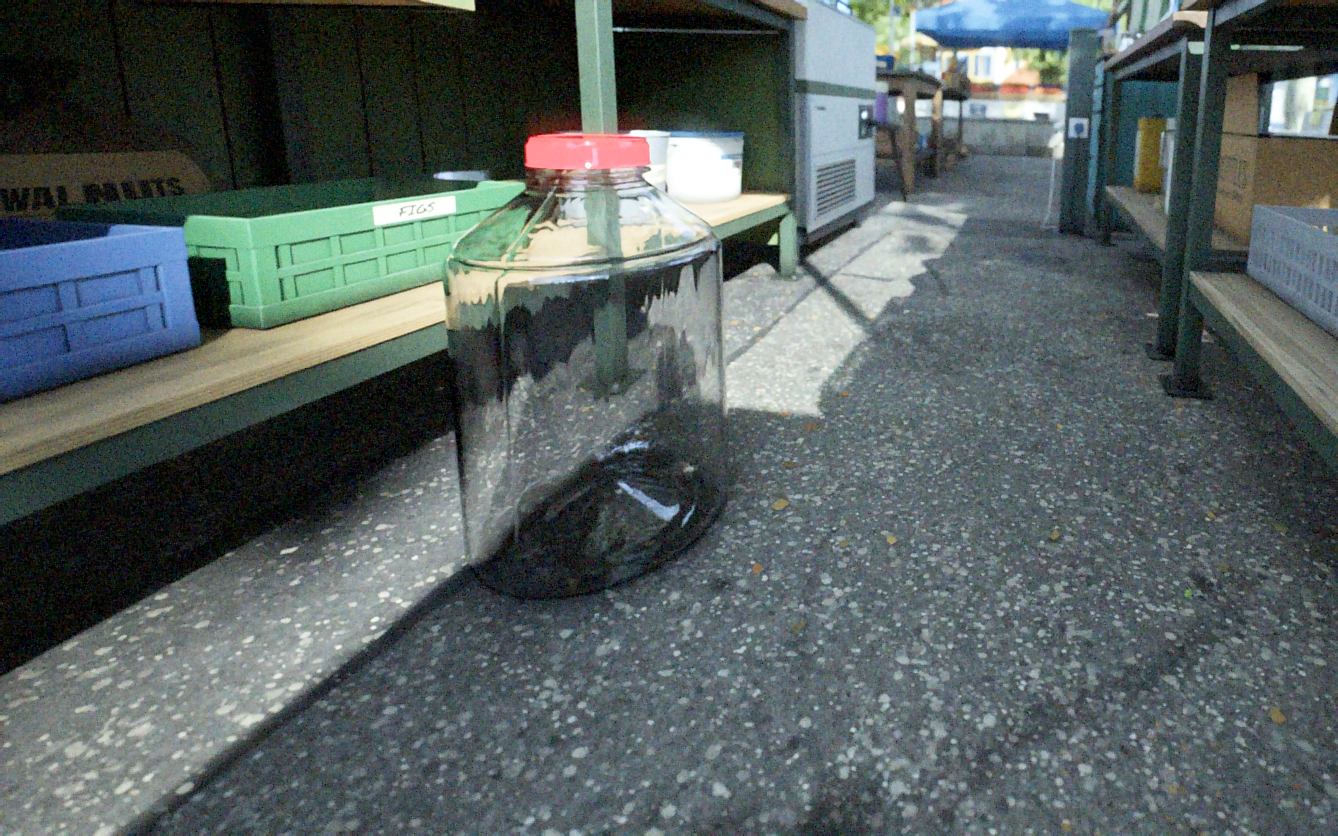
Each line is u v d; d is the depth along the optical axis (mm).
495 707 539
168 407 525
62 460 471
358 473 859
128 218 670
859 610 657
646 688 561
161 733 507
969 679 581
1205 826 467
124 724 513
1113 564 738
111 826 443
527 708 539
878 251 2312
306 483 835
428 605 642
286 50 1118
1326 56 1692
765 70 1861
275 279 677
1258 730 542
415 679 562
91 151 778
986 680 581
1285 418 1118
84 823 444
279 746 501
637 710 541
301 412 1017
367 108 1301
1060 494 870
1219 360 1376
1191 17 1248
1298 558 759
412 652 589
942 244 2473
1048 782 494
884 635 627
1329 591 707
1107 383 1238
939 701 559
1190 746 527
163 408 522
